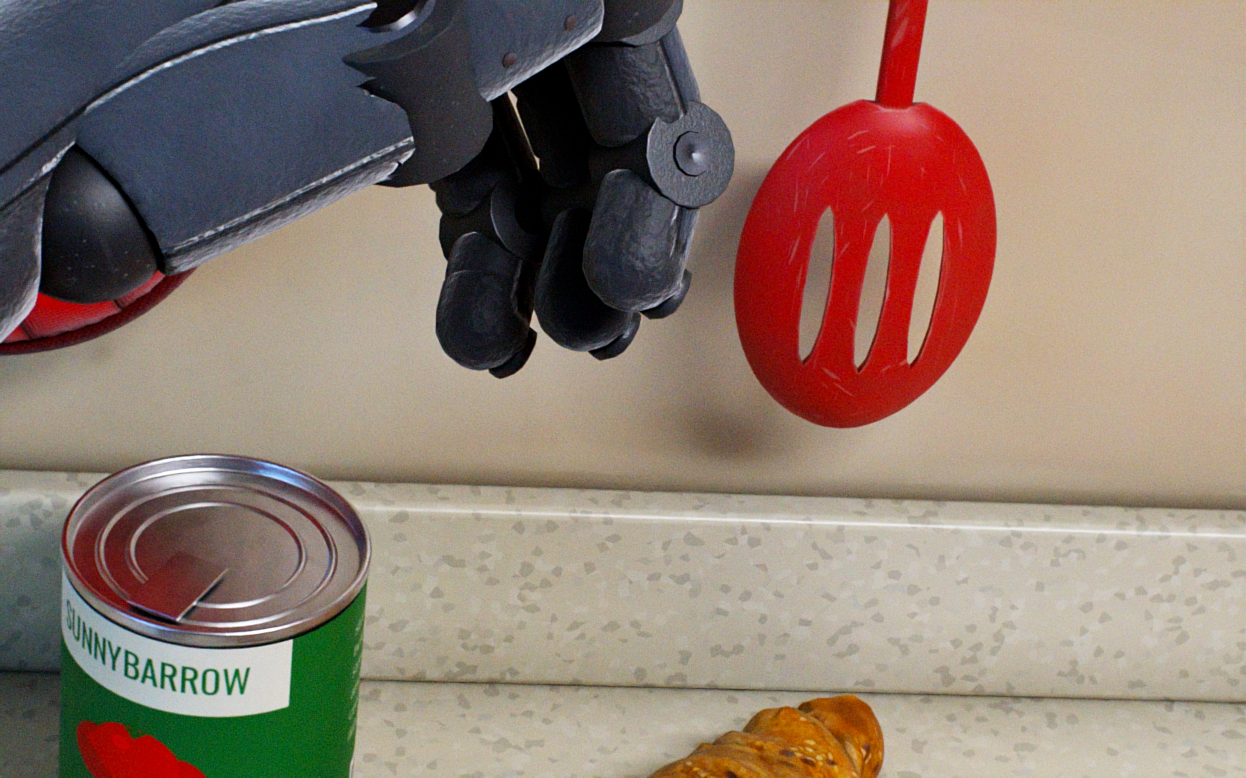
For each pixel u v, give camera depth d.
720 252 0.947
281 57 0.467
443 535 0.969
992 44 0.919
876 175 0.874
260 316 0.945
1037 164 0.940
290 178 0.469
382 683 0.996
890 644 1.003
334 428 0.966
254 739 0.850
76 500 0.953
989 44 0.919
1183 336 0.974
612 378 0.965
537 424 0.971
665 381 0.967
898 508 0.987
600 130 0.519
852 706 0.964
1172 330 0.973
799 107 0.925
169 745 0.849
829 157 0.874
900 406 0.923
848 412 0.918
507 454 0.976
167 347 0.948
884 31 0.915
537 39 0.482
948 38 0.917
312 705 0.856
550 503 0.972
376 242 0.936
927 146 0.874
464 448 0.974
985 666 1.011
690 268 0.948
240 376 0.955
